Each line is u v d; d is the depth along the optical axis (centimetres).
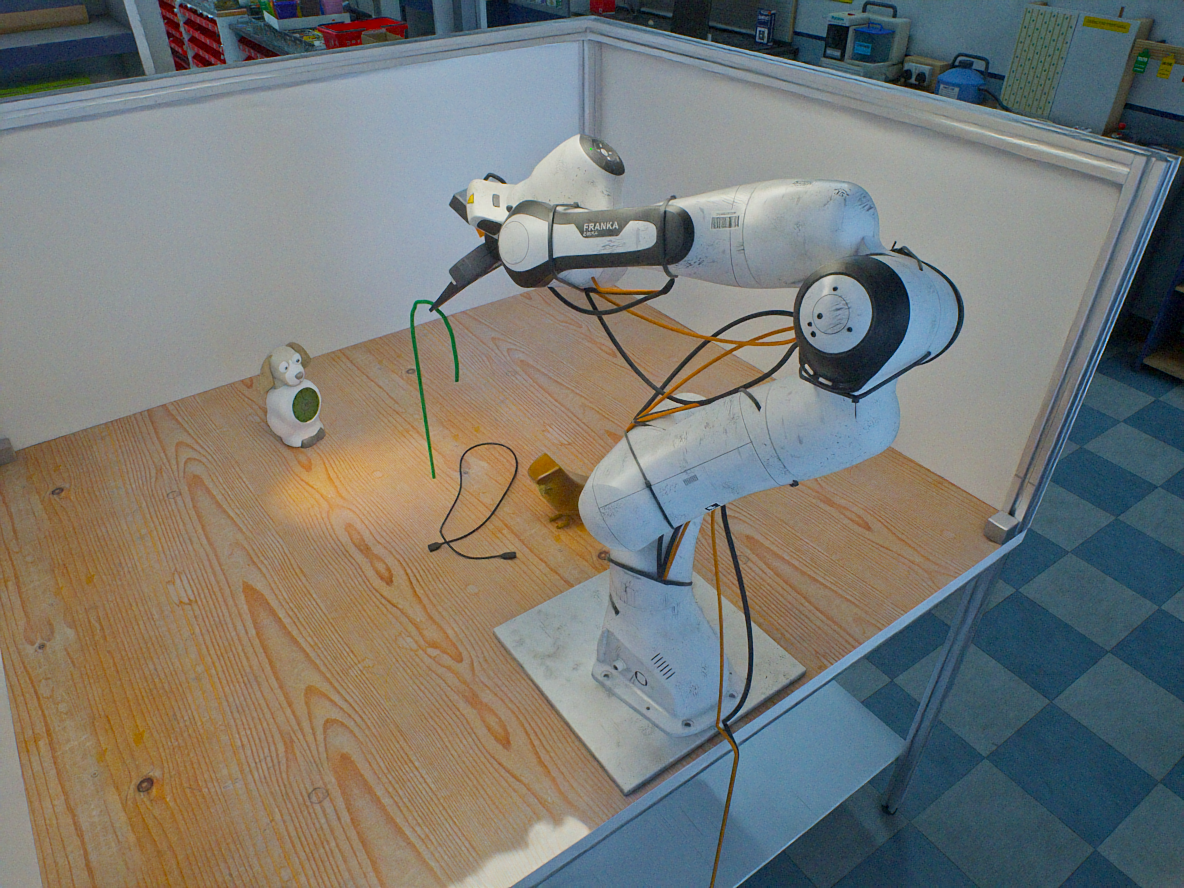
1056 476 300.3
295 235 174.2
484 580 132.9
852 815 196.3
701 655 108.9
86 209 148.8
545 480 133.9
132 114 145.7
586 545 139.3
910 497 148.8
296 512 146.6
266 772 105.4
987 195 126.9
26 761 106.5
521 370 185.2
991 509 145.9
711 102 167.9
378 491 151.2
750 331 182.9
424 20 827.5
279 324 181.9
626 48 177.4
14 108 131.9
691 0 454.0
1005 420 138.3
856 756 183.5
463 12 368.3
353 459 159.1
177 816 100.5
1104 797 198.7
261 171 163.7
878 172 141.6
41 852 96.6
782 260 80.6
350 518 145.2
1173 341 367.1
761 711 112.5
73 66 178.8
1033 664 231.7
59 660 120.0
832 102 139.5
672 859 165.2
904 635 240.9
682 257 84.8
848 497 148.9
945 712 219.3
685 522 94.1
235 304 173.9
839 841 191.1
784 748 185.4
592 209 100.1
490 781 104.4
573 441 163.3
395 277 193.0
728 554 137.3
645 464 90.4
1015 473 135.7
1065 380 123.9
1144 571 260.7
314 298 183.7
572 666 117.5
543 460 135.0
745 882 183.8
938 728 215.4
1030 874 183.9
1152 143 337.7
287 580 133.1
